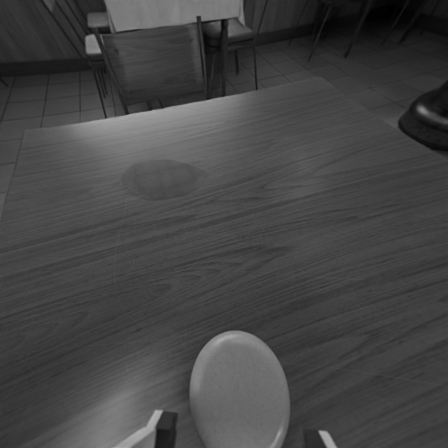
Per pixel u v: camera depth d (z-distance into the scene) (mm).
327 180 393
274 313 266
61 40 2195
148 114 533
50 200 378
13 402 229
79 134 488
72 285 291
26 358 248
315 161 423
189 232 335
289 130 484
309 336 252
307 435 126
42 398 229
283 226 338
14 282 296
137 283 291
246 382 166
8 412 225
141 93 789
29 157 443
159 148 456
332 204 362
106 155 445
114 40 680
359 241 321
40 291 288
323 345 247
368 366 237
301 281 288
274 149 447
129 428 213
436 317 264
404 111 1832
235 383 165
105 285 290
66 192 388
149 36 708
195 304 274
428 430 214
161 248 320
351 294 278
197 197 376
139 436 120
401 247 315
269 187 386
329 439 124
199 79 818
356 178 395
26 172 418
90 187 394
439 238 323
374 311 267
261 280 290
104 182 401
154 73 769
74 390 230
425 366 238
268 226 339
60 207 368
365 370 235
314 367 236
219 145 458
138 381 232
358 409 219
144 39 708
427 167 406
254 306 271
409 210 352
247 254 312
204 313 267
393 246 316
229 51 2684
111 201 374
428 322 261
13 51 2174
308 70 2337
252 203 366
